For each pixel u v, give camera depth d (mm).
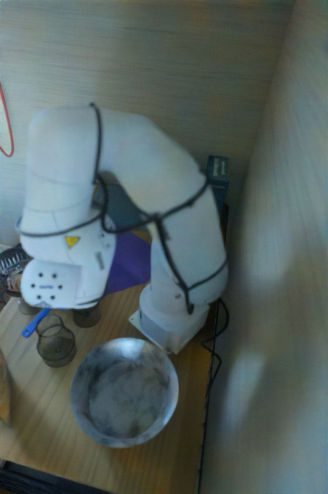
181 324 596
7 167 1229
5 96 1019
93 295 436
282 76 662
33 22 847
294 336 292
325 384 214
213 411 687
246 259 661
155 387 570
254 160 858
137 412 535
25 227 361
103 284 433
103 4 782
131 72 880
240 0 716
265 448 308
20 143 1135
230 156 987
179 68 845
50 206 332
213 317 702
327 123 318
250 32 754
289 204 404
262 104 860
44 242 361
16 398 543
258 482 308
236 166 1006
